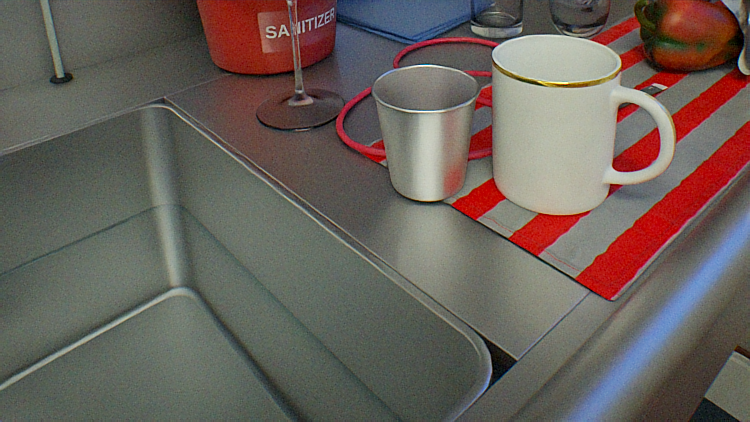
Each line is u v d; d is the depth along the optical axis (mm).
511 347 311
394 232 399
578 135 385
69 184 555
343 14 795
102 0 684
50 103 600
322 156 488
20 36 637
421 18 770
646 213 404
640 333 300
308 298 450
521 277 357
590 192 402
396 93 457
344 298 409
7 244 529
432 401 358
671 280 332
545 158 393
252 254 510
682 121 515
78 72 671
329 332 437
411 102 463
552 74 456
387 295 369
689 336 309
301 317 466
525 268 364
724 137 488
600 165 400
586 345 302
